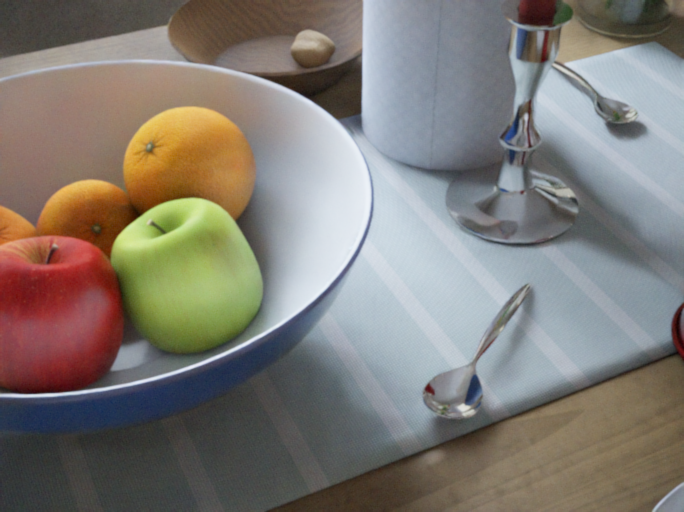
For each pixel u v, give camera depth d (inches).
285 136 23.17
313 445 19.43
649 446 19.49
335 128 21.77
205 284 19.18
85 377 18.92
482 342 21.09
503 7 22.46
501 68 25.34
